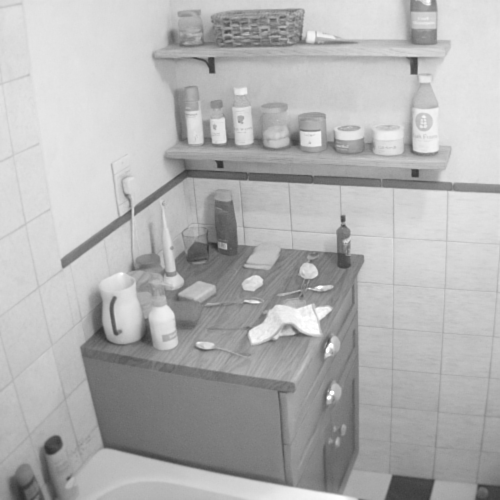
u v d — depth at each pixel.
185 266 2.072
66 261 1.595
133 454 1.702
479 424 2.144
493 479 2.196
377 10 1.854
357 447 2.289
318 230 2.105
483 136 1.869
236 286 1.933
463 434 2.175
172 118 2.096
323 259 2.066
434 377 2.140
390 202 2.006
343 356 2.030
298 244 2.141
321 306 1.761
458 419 2.162
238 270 2.028
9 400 1.398
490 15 1.762
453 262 2.001
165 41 2.027
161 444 1.678
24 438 1.442
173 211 2.113
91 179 1.705
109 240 1.779
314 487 1.810
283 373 1.517
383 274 2.084
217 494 1.568
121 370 1.635
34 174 1.478
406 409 2.211
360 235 2.070
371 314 2.139
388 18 1.851
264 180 2.105
